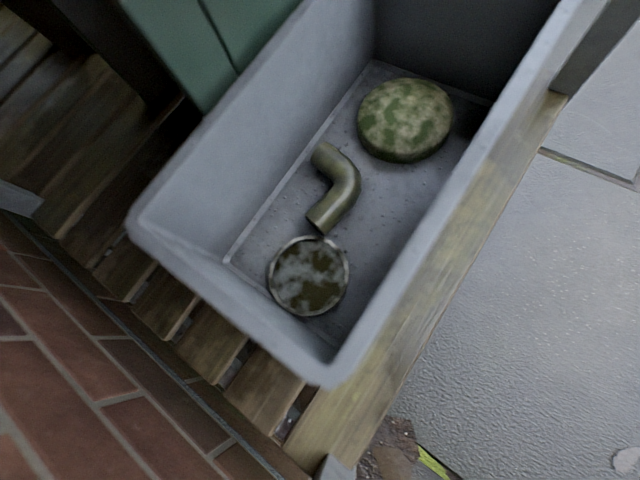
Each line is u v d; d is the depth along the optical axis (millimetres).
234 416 459
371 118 358
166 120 462
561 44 690
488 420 497
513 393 502
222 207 313
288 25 268
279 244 362
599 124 617
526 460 473
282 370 322
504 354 522
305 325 320
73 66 548
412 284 326
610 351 497
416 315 315
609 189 575
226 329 346
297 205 374
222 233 336
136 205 236
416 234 191
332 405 303
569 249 555
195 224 292
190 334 351
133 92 499
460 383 520
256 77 260
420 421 513
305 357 180
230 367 346
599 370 492
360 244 345
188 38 239
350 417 297
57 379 310
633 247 538
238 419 458
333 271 335
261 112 288
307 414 304
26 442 238
